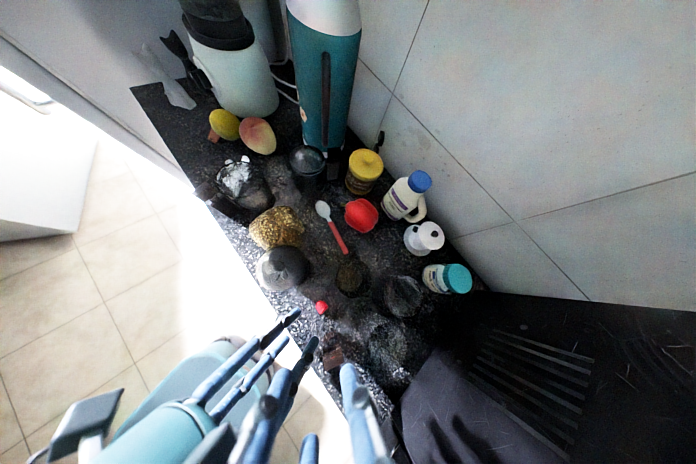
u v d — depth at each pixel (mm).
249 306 987
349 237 394
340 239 377
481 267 436
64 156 930
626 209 204
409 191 323
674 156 164
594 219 230
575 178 222
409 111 350
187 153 374
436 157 361
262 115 432
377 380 313
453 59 250
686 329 162
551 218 266
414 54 285
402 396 299
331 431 887
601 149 194
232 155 397
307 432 865
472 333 312
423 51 273
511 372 224
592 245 246
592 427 151
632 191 194
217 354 699
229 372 145
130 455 89
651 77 152
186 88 429
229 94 372
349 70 275
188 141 384
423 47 270
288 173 414
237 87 360
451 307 394
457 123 293
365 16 312
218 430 97
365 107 438
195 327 903
